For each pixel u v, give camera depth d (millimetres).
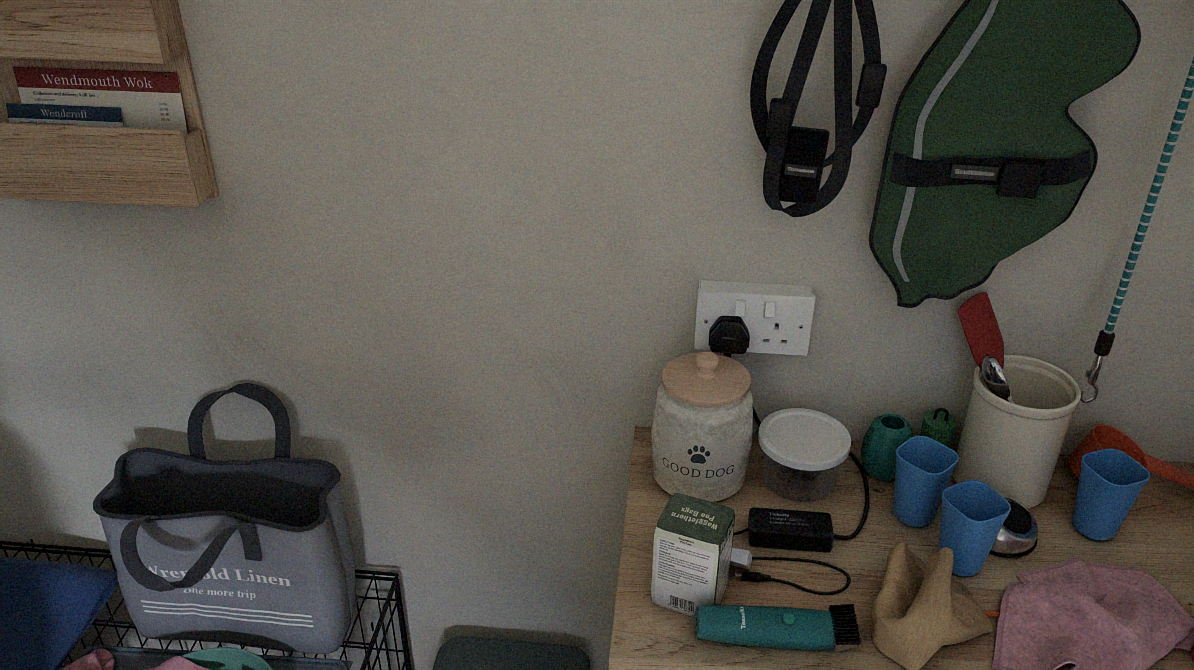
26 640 1440
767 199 1149
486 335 1346
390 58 1154
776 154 1109
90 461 1549
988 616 1100
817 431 1271
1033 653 1051
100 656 1420
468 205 1245
